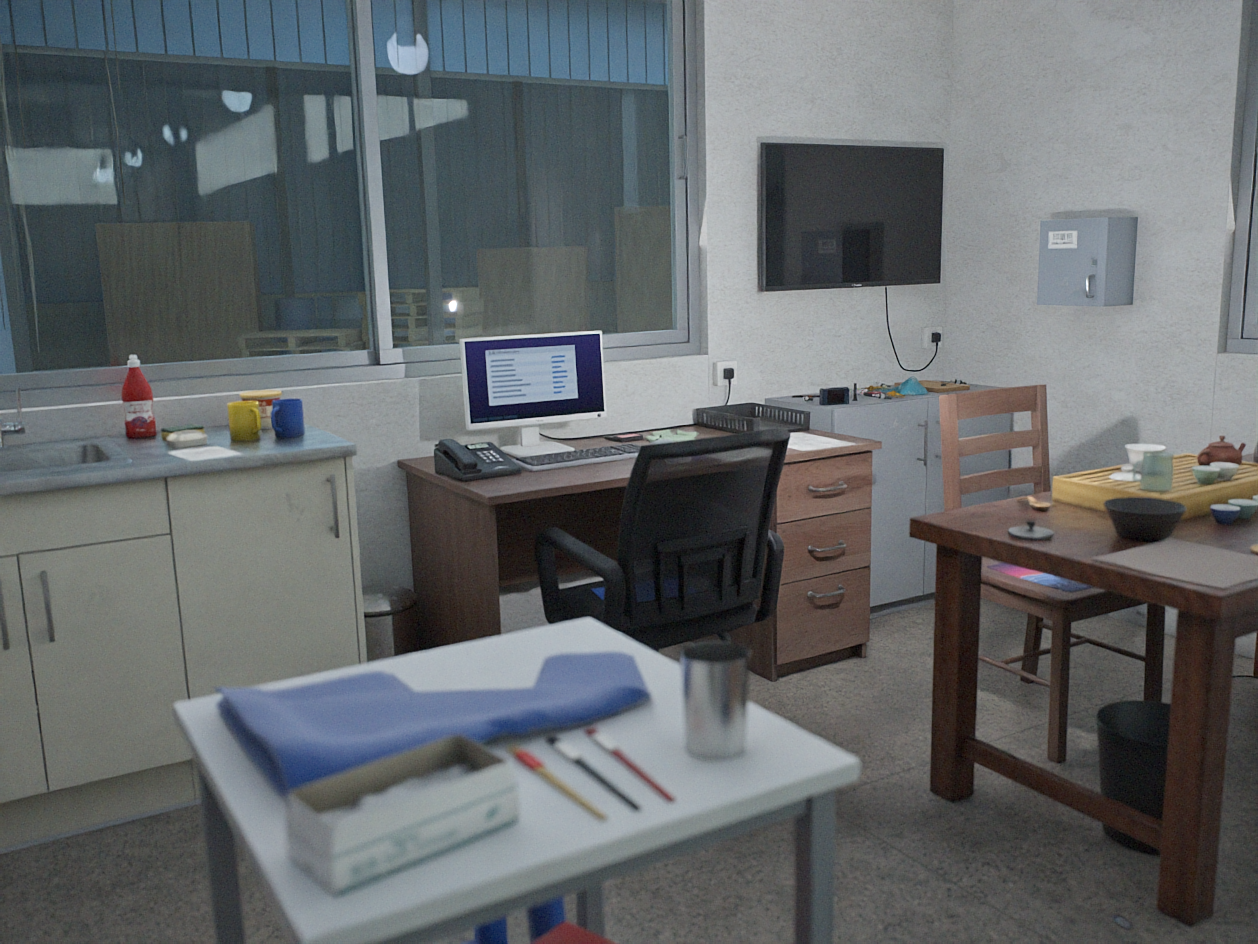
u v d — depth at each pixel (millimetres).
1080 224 3950
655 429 4057
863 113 4365
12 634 2609
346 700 1621
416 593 3655
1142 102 3870
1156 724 2741
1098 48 3988
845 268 4342
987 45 4395
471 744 1342
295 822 1201
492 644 1889
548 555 3132
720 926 2354
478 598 3205
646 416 4068
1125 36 3895
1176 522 2488
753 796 1345
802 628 3680
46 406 3123
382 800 1280
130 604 2731
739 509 3005
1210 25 3637
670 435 3858
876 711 3424
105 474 2621
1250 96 3605
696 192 4092
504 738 1519
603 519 3935
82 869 2643
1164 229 3857
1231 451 2930
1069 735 3223
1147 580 2238
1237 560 2334
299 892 1160
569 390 3673
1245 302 3714
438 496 3380
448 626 3439
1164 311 3893
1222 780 2281
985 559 3371
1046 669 3726
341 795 1268
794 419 4040
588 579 4047
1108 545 2480
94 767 2745
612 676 1707
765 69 4104
